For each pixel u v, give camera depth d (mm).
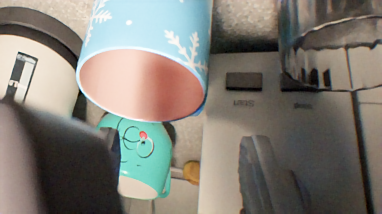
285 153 270
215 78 328
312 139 266
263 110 293
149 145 455
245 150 145
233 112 304
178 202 677
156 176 452
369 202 238
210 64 337
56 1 379
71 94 420
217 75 328
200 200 283
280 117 284
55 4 384
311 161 259
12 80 380
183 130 526
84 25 397
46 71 391
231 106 308
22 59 388
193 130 516
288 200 118
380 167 238
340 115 264
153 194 496
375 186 235
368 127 252
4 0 408
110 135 173
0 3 416
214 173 288
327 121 267
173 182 700
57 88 397
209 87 326
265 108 293
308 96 281
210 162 293
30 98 377
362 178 241
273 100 293
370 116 255
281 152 271
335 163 251
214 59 337
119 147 186
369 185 239
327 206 242
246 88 306
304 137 269
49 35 410
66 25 408
